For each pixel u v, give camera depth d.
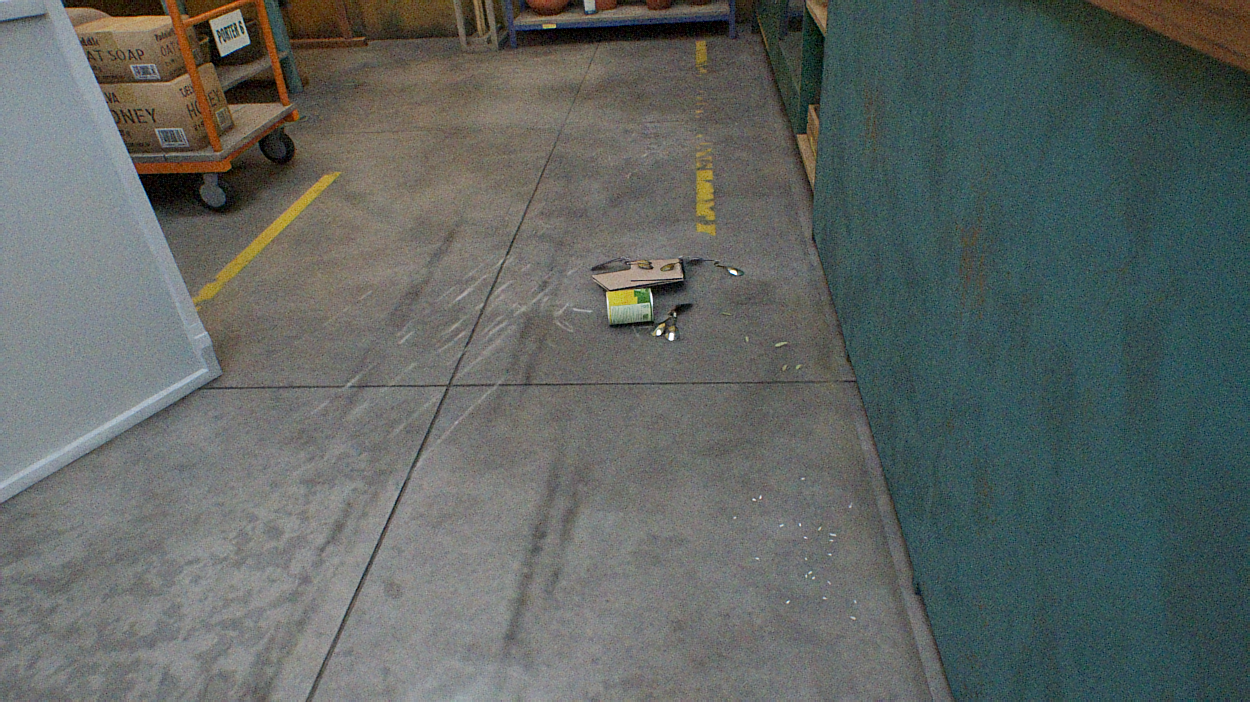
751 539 1.255
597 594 1.183
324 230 2.390
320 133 3.219
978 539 0.881
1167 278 0.523
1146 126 0.546
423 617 1.168
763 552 1.232
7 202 1.359
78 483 1.475
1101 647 0.618
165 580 1.263
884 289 1.303
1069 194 0.656
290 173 2.833
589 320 1.855
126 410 1.610
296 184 2.736
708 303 1.888
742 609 1.145
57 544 1.346
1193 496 0.501
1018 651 0.778
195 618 1.196
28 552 1.336
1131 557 0.572
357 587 1.226
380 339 1.839
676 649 1.096
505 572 1.229
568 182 2.609
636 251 2.148
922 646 1.080
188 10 3.763
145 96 2.350
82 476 1.491
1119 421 0.584
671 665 1.076
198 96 2.329
